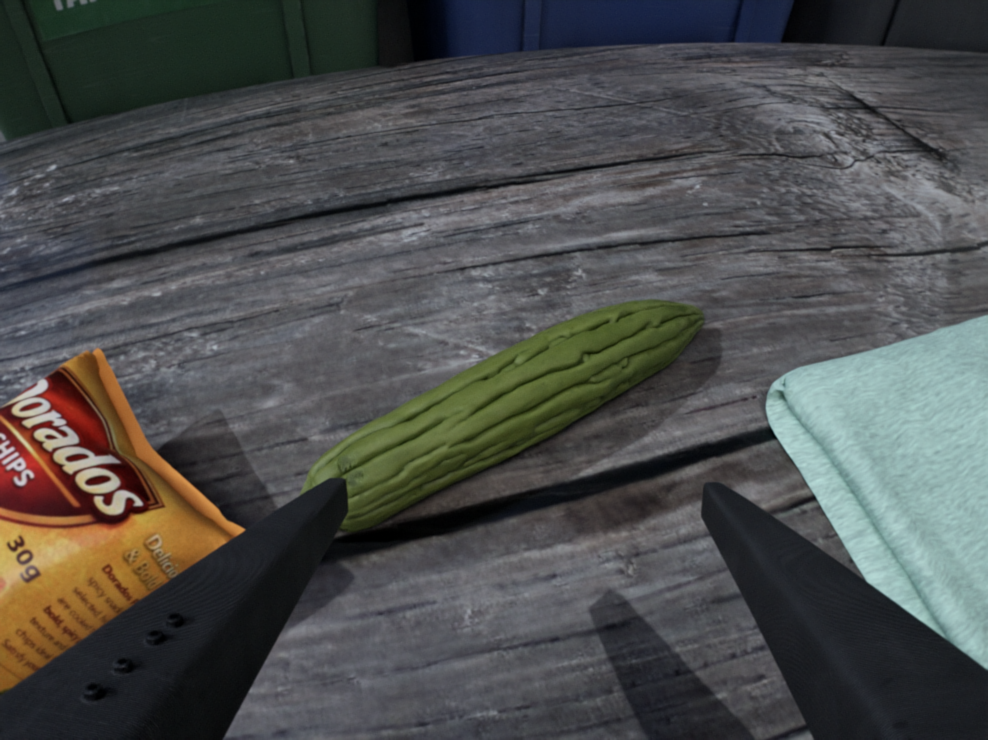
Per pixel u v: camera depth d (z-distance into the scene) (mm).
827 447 249
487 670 206
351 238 354
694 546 235
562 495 250
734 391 284
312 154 415
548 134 431
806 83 509
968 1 957
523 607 221
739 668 204
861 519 233
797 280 335
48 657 170
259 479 253
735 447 264
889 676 76
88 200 389
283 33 791
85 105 779
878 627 88
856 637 86
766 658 206
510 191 384
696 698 198
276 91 483
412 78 492
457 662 208
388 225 362
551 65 509
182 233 361
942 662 77
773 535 124
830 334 308
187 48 767
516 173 398
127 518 183
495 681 203
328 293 325
